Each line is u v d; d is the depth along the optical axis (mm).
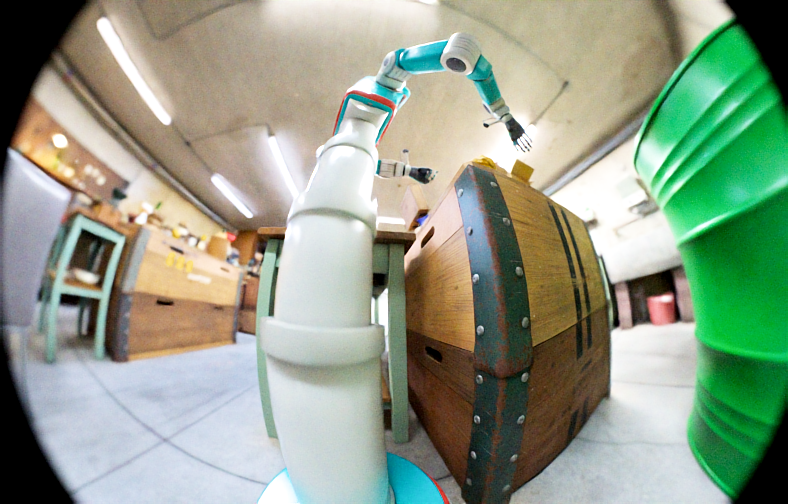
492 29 373
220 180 1426
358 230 186
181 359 361
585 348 253
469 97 990
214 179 1309
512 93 845
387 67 266
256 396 442
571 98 645
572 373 219
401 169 463
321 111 1072
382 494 78
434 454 290
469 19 343
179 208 1207
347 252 168
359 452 92
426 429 410
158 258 340
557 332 240
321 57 584
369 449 101
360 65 717
